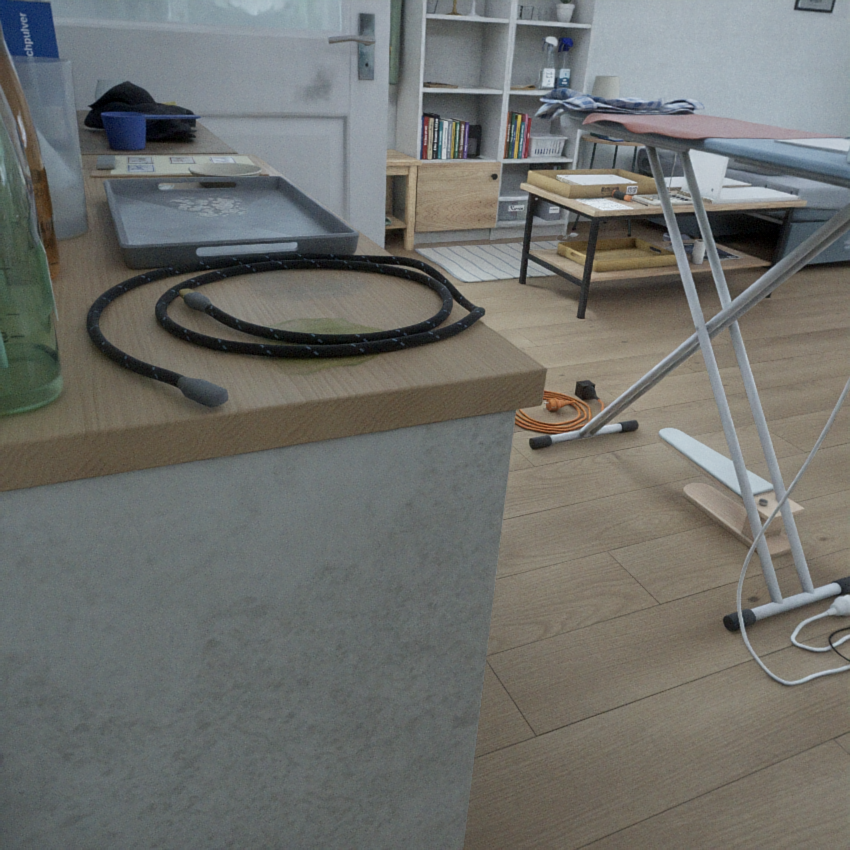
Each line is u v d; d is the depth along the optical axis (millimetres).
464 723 630
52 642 434
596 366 2708
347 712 564
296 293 595
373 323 543
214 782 540
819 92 5172
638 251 3542
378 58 1892
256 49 1772
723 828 1133
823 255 3939
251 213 806
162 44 1691
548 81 4069
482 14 3971
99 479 401
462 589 554
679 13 4475
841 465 2151
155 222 749
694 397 2514
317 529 475
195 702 499
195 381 416
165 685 482
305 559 482
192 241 634
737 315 1625
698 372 2708
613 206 2997
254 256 653
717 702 1350
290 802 585
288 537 468
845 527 1870
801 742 1282
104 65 1665
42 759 469
